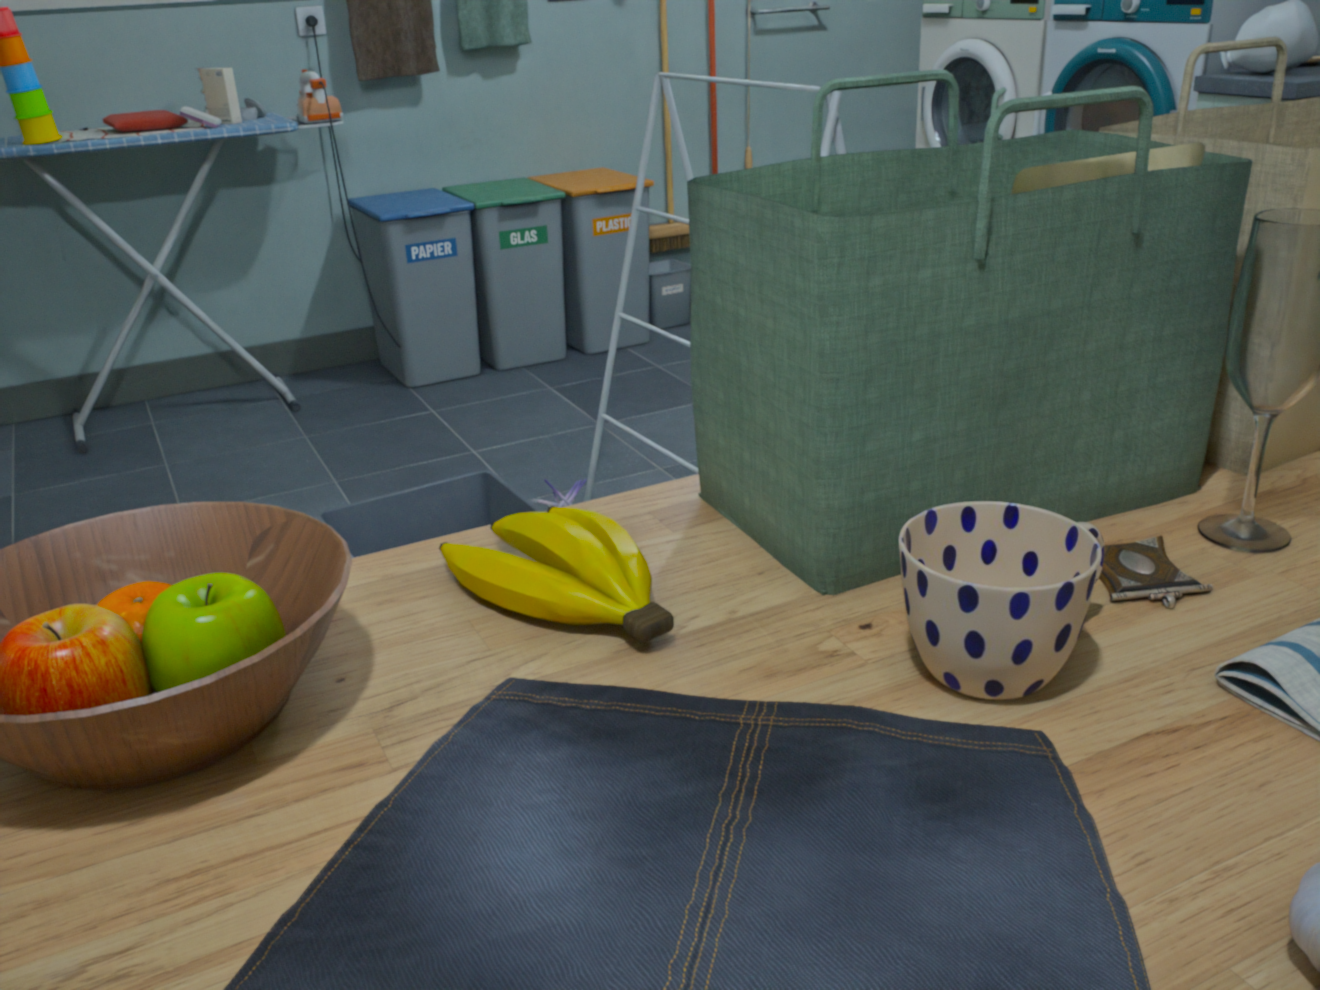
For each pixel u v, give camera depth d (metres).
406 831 0.554
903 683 0.654
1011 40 3.794
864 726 0.605
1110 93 0.690
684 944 0.483
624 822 0.553
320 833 0.560
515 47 4.078
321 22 3.760
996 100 3.798
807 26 4.556
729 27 4.411
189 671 0.611
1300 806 0.547
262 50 3.722
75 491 3.228
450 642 0.715
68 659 0.586
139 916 0.515
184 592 0.641
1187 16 3.197
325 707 0.657
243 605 0.627
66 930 0.509
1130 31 3.378
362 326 4.180
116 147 3.256
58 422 3.754
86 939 0.504
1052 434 0.778
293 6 3.718
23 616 0.681
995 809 0.550
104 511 3.095
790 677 0.664
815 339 0.686
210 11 3.618
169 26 3.583
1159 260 0.761
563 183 4.039
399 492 2.475
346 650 0.712
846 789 0.556
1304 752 0.583
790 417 0.731
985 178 0.676
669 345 4.228
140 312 3.832
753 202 0.715
